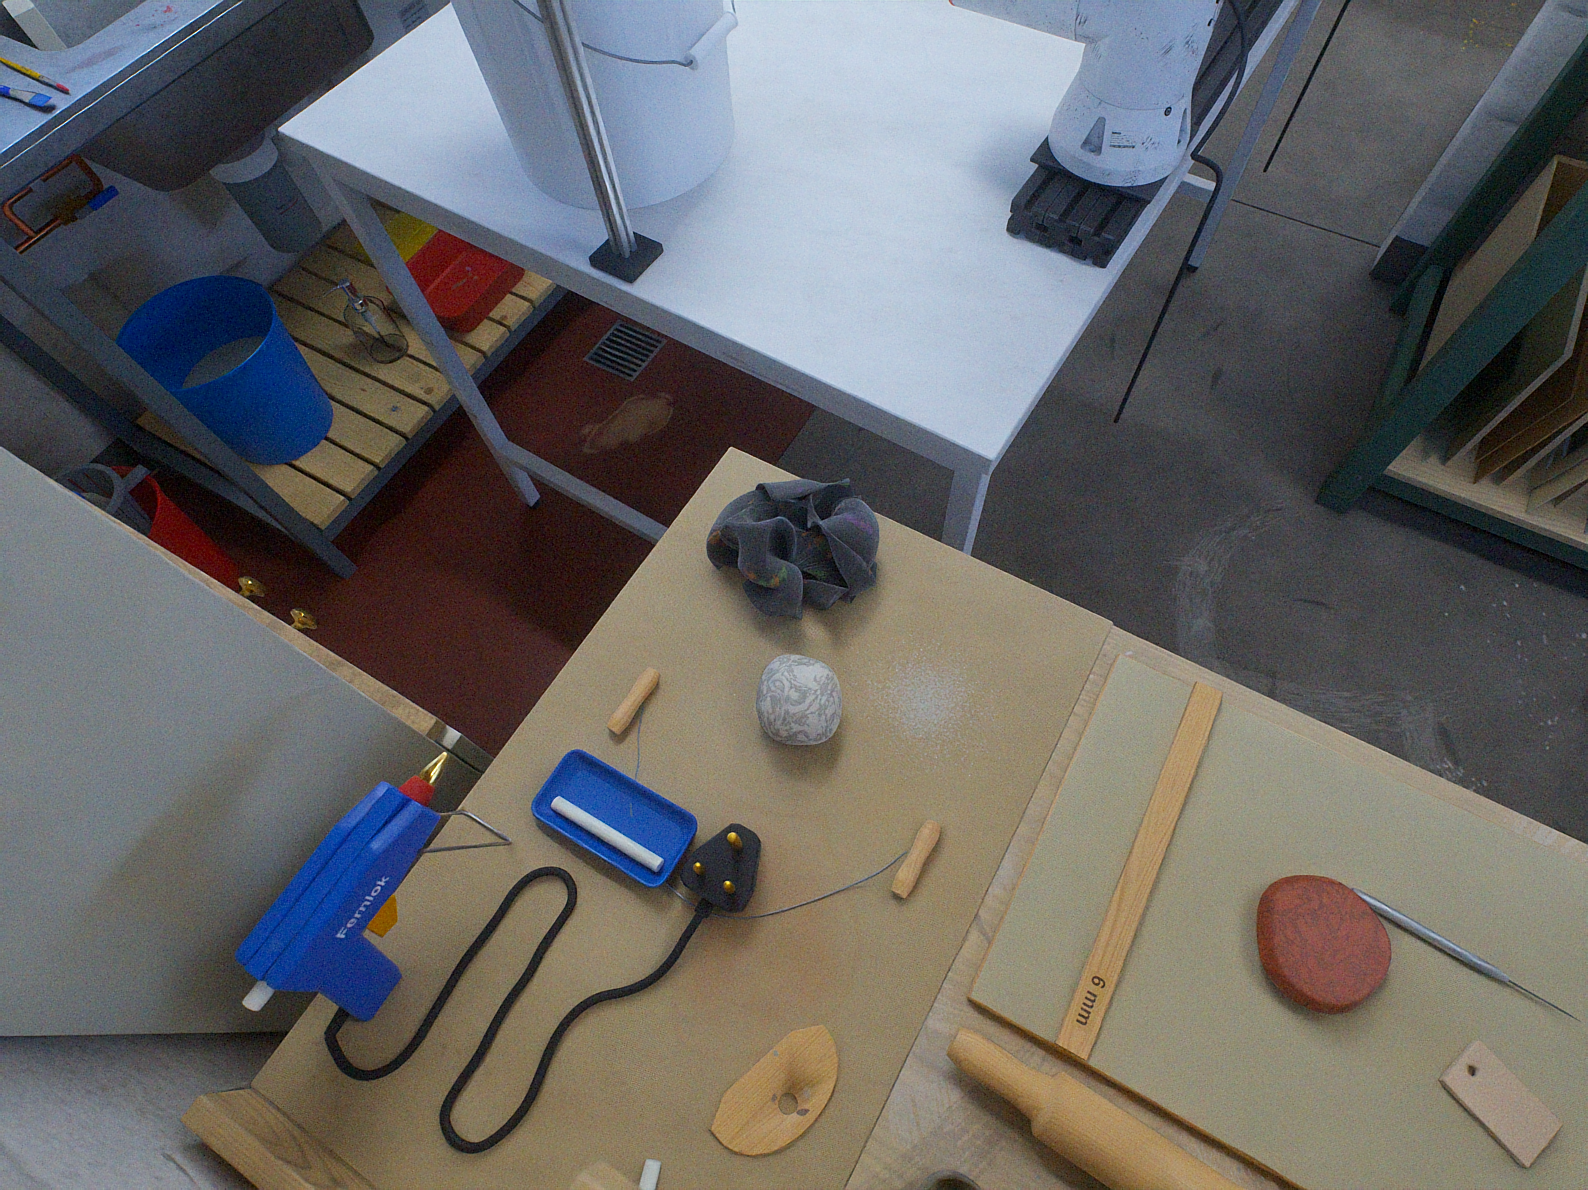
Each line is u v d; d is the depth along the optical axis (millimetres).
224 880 604
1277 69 1627
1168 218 2151
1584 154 1644
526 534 1790
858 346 857
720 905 589
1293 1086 546
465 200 977
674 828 637
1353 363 1922
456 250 1921
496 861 636
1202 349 1955
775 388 1943
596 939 610
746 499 745
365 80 1087
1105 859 613
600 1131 556
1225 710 660
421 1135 558
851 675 694
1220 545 1723
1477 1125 533
